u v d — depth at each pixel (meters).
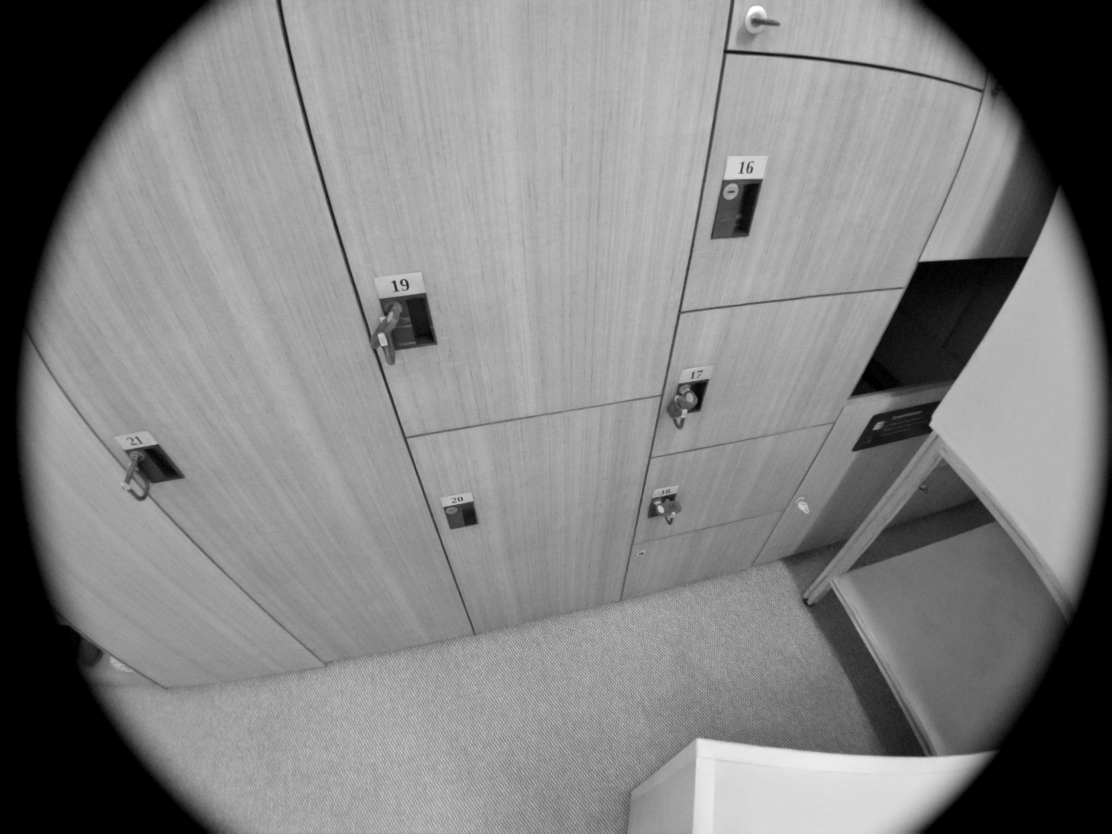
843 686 1.302
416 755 1.189
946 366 1.197
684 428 0.926
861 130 0.575
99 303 0.495
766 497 1.209
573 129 0.508
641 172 0.559
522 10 0.417
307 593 1.026
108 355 0.542
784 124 0.552
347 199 0.502
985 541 1.376
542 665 1.368
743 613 1.476
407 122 0.464
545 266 0.617
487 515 0.974
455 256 0.579
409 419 0.745
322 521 0.866
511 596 1.257
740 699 1.292
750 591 1.528
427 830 1.063
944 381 1.076
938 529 1.676
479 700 1.296
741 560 1.462
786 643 1.403
